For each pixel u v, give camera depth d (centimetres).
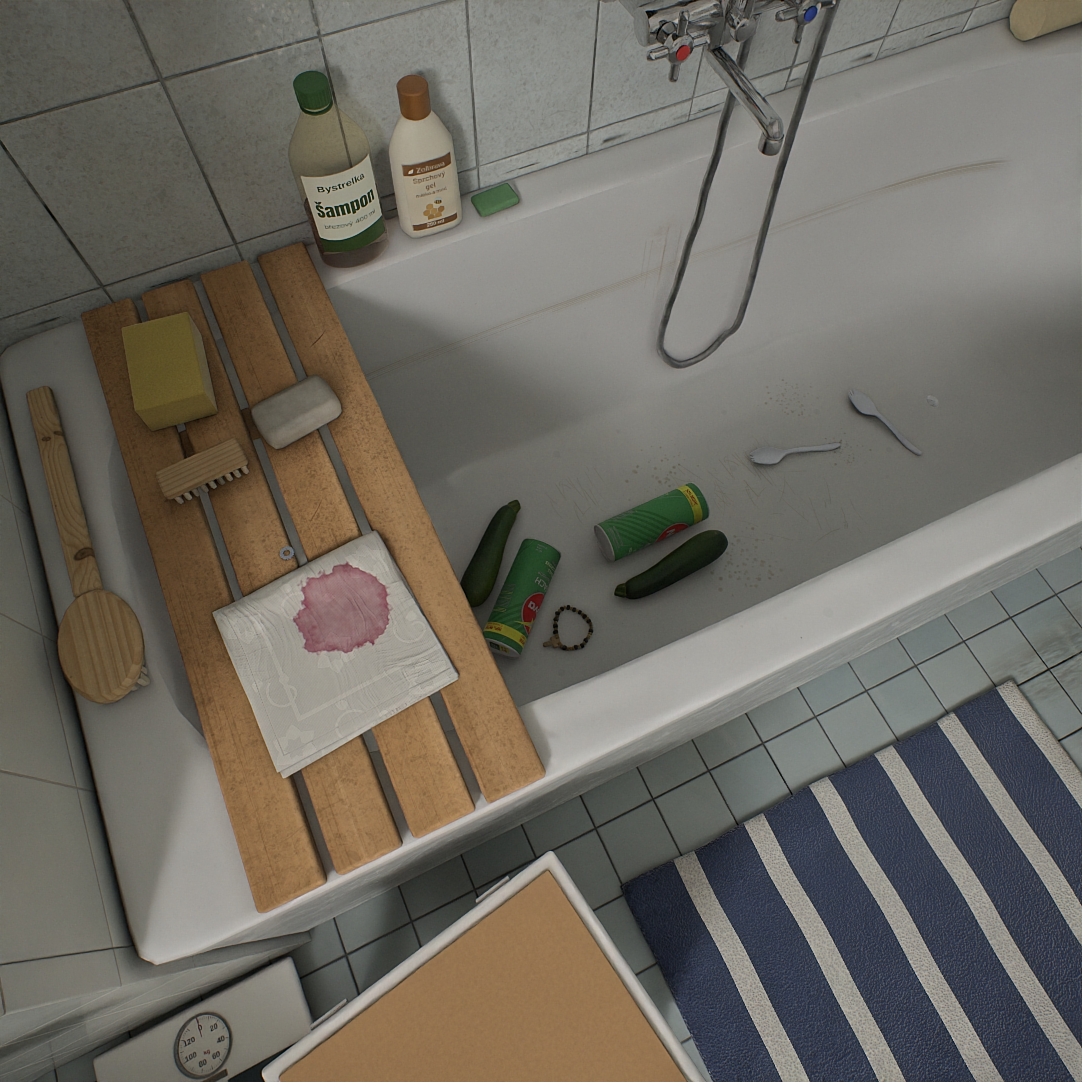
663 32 77.6
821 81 109.1
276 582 74.7
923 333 147.6
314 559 76.7
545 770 70.8
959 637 137.4
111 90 71.6
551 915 78.7
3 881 52.9
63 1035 74.2
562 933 78.0
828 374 144.2
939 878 120.9
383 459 81.4
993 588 132.0
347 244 90.2
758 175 110.6
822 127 108.3
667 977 114.2
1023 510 82.5
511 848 122.1
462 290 103.7
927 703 132.6
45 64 67.6
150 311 88.6
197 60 72.6
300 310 89.0
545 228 101.3
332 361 86.3
